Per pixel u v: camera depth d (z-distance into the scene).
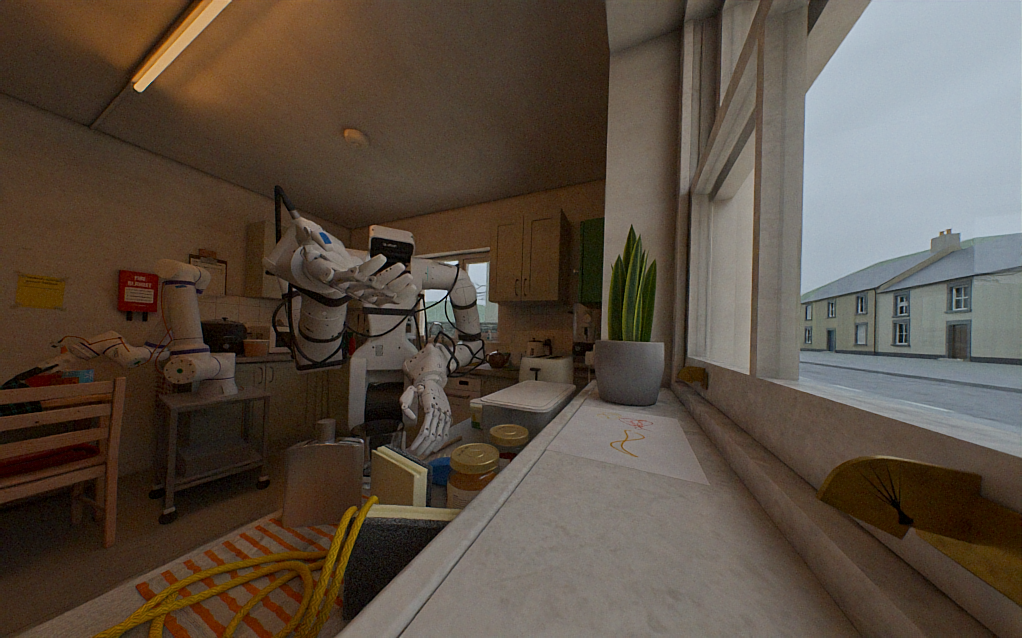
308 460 0.353
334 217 3.164
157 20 1.168
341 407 2.559
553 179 2.247
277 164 2.172
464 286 0.894
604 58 1.262
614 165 0.853
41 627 0.228
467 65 1.318
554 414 0.637
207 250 2.336
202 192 2.313
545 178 2.237
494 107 1.556
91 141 1.838
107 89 1.525
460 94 1.479
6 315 1.604
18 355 1.638
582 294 1.141
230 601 0.254
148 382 2.082
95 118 1.746
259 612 0.246
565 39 1.188
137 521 1.541
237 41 1.243
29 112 1.648
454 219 2.837
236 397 1.764
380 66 1.338
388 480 0.359
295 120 1.705
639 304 0.580
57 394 1.205
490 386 1.960
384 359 0.828
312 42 1.236
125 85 1.495
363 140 1.809
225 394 1.797
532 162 2.037
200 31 1.134
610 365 0.563
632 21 0.773
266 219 2.719
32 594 1.112
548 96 1.472
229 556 0.304
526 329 2.460
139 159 2.017
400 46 1.241
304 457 0.352
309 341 0.580
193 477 1.626
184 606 0.243
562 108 1.546
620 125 0.848
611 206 0.853
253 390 1.973
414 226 3.068
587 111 1.561
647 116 0.817
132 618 0.224
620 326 0.596
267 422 1.893
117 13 1.147
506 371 1.857
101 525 1.501
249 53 1.296
